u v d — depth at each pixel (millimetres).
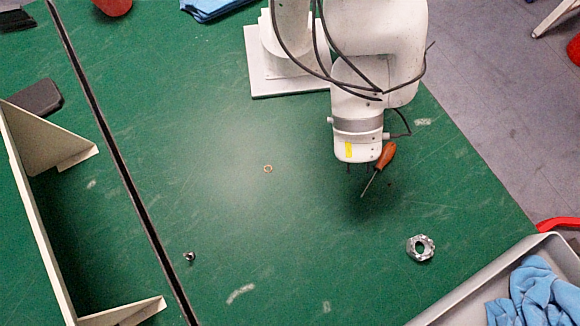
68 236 668
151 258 660
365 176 726
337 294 650
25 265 648
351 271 664
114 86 778
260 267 661
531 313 582
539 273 628
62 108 756
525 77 1737
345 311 640
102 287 640
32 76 780
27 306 625
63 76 782
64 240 666
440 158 745
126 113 757
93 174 710
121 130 744
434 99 791
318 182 719
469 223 701
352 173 728
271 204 701
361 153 512
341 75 459
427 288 658
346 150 515
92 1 785
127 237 672
